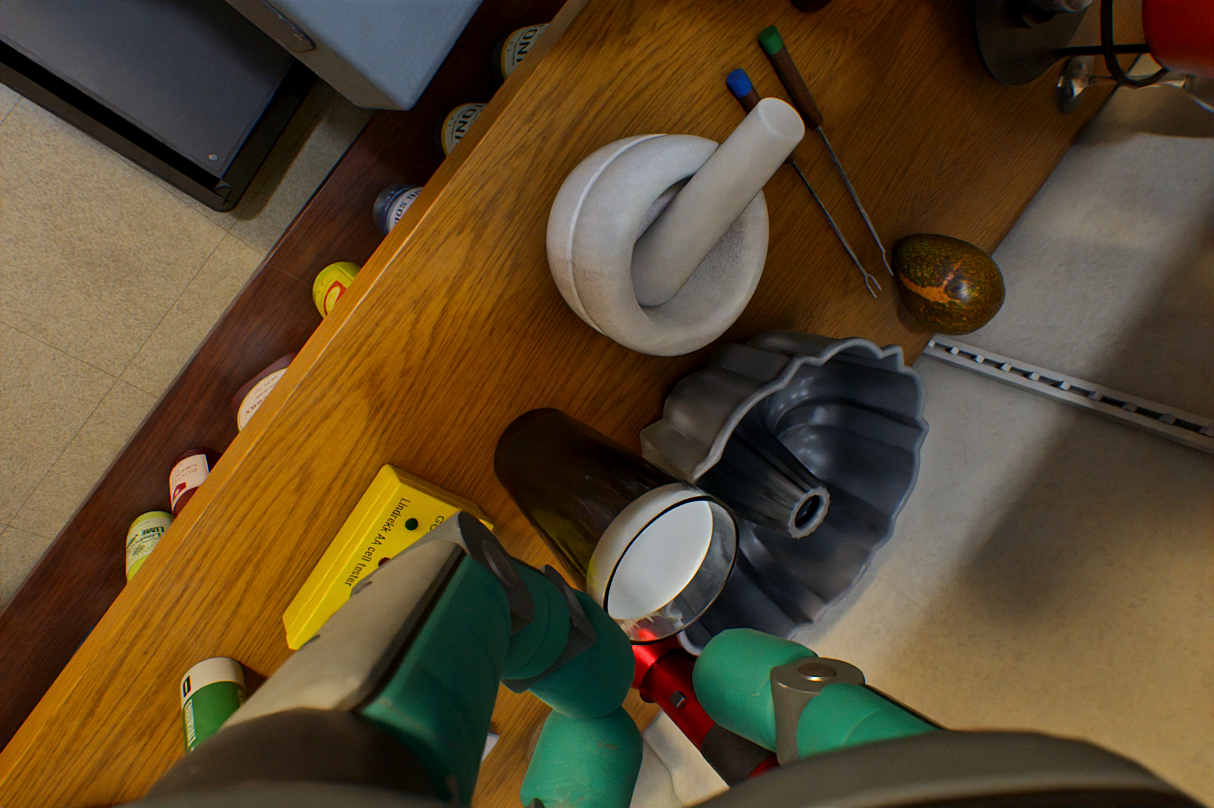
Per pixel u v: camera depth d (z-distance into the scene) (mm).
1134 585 487
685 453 423
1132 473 520
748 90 419
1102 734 459
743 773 450
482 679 59
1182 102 637
